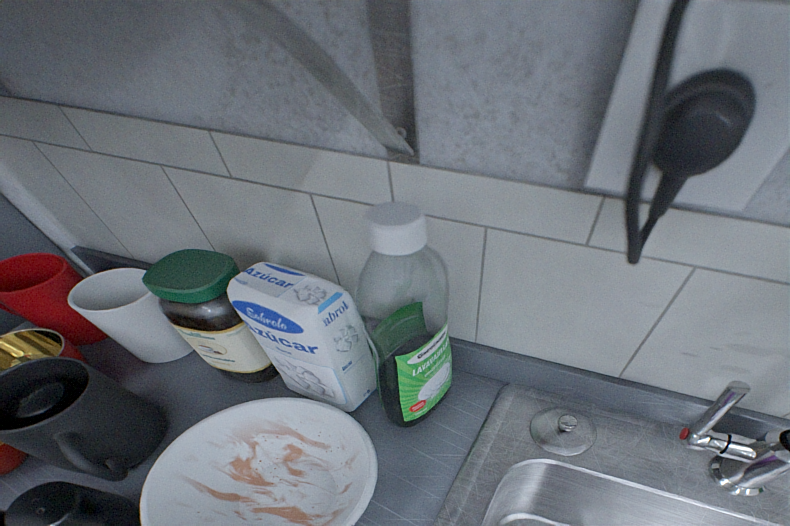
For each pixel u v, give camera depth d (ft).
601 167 0.710
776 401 1.188
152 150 1.134
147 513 0.990
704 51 0.544
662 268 0.939
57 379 1.194
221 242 1.392
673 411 1.339
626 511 1.442
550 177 0.864
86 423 1.069
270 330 1.097
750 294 0.924
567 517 1.671
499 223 0.976
